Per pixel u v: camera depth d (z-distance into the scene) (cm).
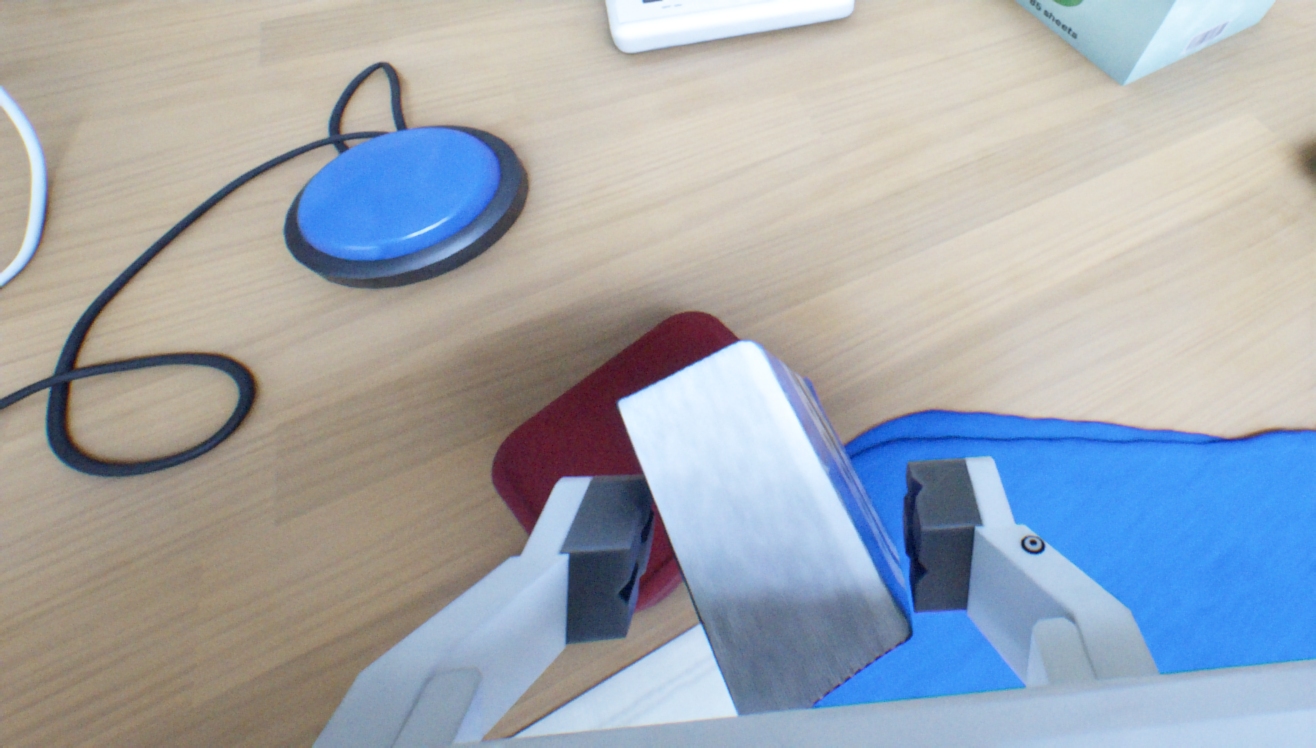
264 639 19.0
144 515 20.7
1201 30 38.3
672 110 34.0
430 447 22.7
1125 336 27.7
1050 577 10.2
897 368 25.9
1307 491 23.8
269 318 25.1
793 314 27.1
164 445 22.0
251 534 20.6
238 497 21.2
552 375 24.6
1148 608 21.0
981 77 37.7
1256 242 31.6
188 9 35.8
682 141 32.7
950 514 11.4
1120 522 22.6
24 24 34.1
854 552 10.8
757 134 33.4
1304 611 21.4
